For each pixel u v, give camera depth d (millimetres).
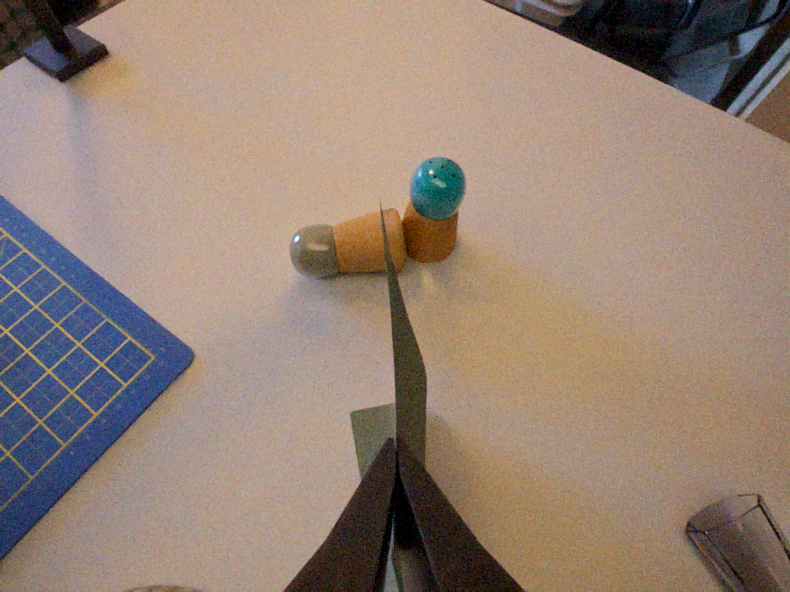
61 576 257
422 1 543
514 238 388
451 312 352
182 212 380
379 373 326
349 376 324
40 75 448
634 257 386
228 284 352
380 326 343
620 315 359
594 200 413
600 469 304
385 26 515
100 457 289
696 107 484
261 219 381
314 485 289
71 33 462
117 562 263
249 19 508
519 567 274
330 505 284
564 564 276
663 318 360
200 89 450
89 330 324
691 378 338
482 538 281
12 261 346
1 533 263
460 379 327
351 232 329
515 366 334
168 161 405
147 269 353
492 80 482
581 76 495
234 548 270
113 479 283
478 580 69
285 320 340
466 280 366
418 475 96
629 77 500
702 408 328
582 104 474
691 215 412
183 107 437
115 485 282
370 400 317
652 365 341
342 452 299
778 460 313
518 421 316
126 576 260
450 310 353
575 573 274
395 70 480
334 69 475
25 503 271
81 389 305
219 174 401
